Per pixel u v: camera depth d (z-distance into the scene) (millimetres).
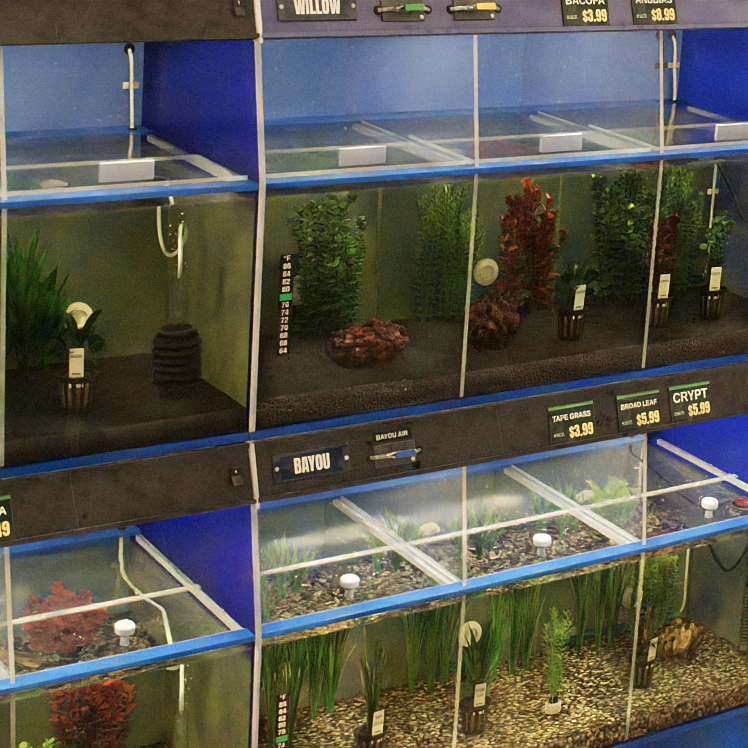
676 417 2786
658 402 2769
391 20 2412
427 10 2447
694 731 2940
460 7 2477
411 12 2431
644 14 2663
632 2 2653
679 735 2922
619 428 2722
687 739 2929
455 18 2471
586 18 2600
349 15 2376
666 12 2687
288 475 2400
